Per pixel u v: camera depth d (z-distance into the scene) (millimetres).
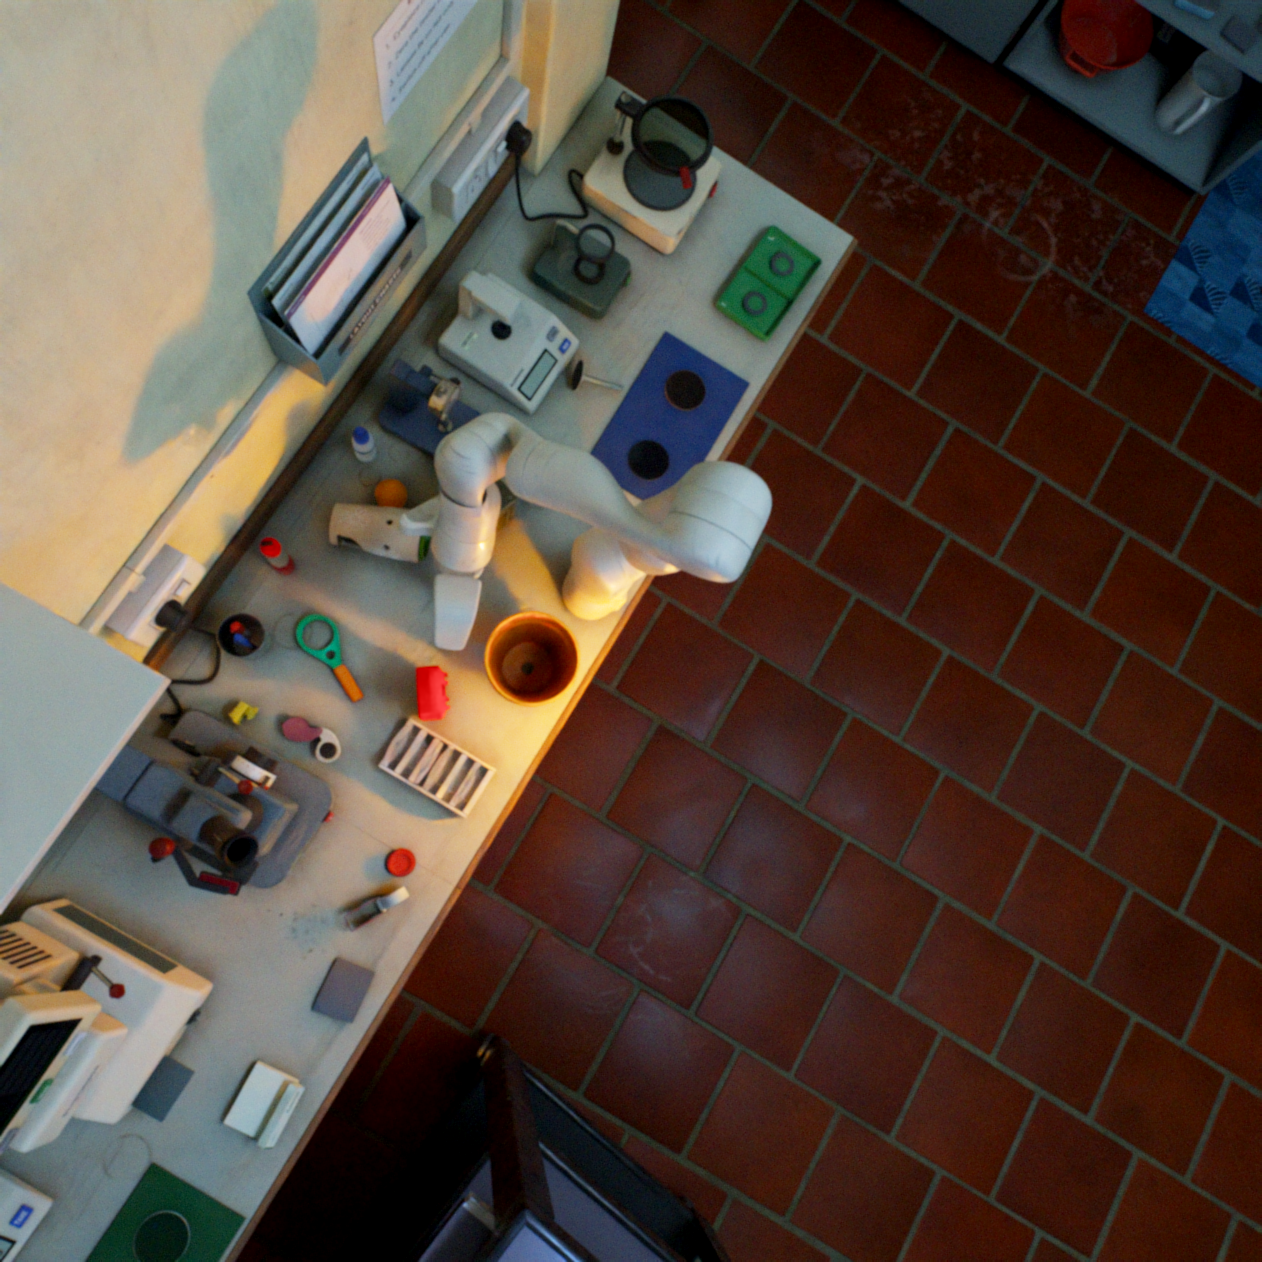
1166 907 2654
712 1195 2383
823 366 2743
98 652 1020
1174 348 2907
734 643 2591
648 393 1802
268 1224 2242
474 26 1362
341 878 1608
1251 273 2979
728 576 1025
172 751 1428
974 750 2641
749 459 2675
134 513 1261
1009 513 2758
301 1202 2257
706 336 1839
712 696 2561
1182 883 2668
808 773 2567
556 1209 1706
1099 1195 2515
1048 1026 2560
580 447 1773
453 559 1304
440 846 1637
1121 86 2906
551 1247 1338
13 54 710
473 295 1613
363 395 1730
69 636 1018
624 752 2506
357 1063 2314
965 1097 2503
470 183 1538
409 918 1614
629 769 2504
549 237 1823
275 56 986
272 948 1579
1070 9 2868
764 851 2521
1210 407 2896
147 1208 1500
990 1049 2530
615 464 1773
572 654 1612
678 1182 2377
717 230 1873
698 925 2470
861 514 2695
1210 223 2984
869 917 2535
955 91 2930
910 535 2706
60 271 878
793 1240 2395
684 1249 2174
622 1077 2393
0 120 730
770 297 1865
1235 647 2794
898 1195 2445
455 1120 2146
